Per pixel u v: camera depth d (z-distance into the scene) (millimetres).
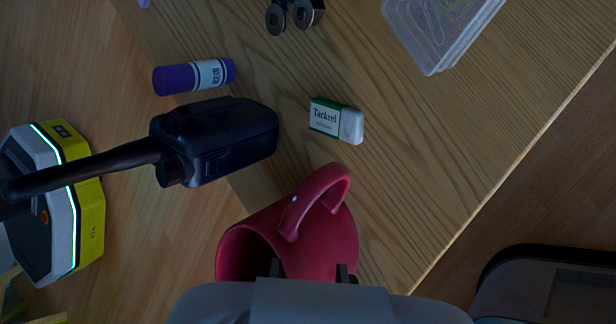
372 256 388
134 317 2076
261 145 393
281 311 115
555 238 989
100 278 2203
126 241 2012
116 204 2012
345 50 371
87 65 1970
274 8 381
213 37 457
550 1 282
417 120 345
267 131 399
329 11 374
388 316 117
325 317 115
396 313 120
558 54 284
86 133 2065
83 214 1914
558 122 950
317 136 402
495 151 315
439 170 341
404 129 352
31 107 2341
